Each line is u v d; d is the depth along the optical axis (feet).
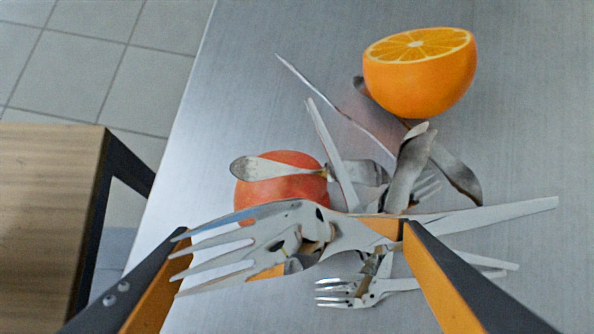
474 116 1.344
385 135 1.322
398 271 1.185
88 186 1.452
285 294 1.165
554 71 1.398
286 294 1.165
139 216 4.228
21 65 4.802
